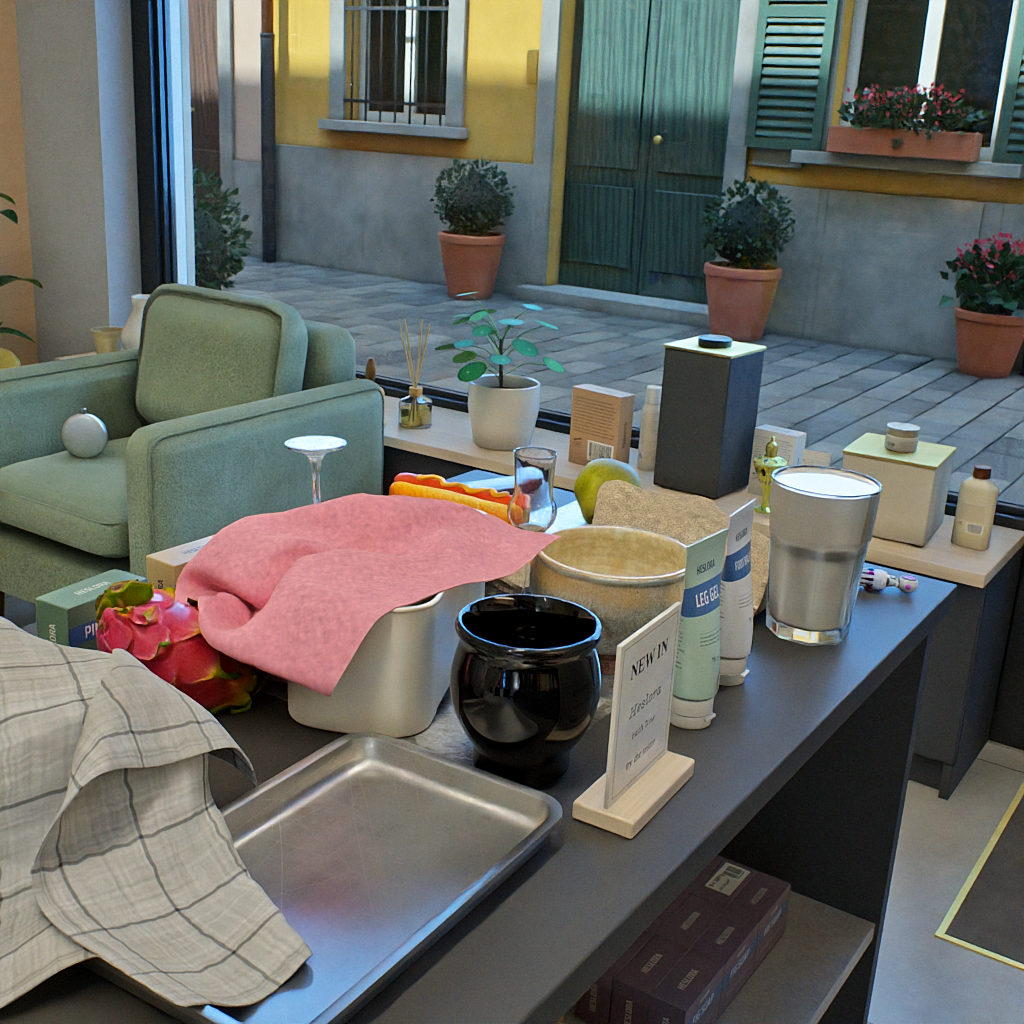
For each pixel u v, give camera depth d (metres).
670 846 0.721
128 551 2.437
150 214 3.644
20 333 3.404
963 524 2.332
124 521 2.431
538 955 0.622
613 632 0.893
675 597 0.897
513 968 0.612
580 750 0.824
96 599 0.794
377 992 0.581
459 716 0.765
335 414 2.687
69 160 3.609
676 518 1.147
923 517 2.302
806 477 1.015
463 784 0.749
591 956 0.628
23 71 3.633
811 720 0.882
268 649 0.785
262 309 2.710
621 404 2.642
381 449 2.853
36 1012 0.566
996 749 2.560
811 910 1.270
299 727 0.834
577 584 0.889
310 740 0.818
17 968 0.574
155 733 0.662
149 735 0.658
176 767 0.667
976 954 1.919
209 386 2.743
